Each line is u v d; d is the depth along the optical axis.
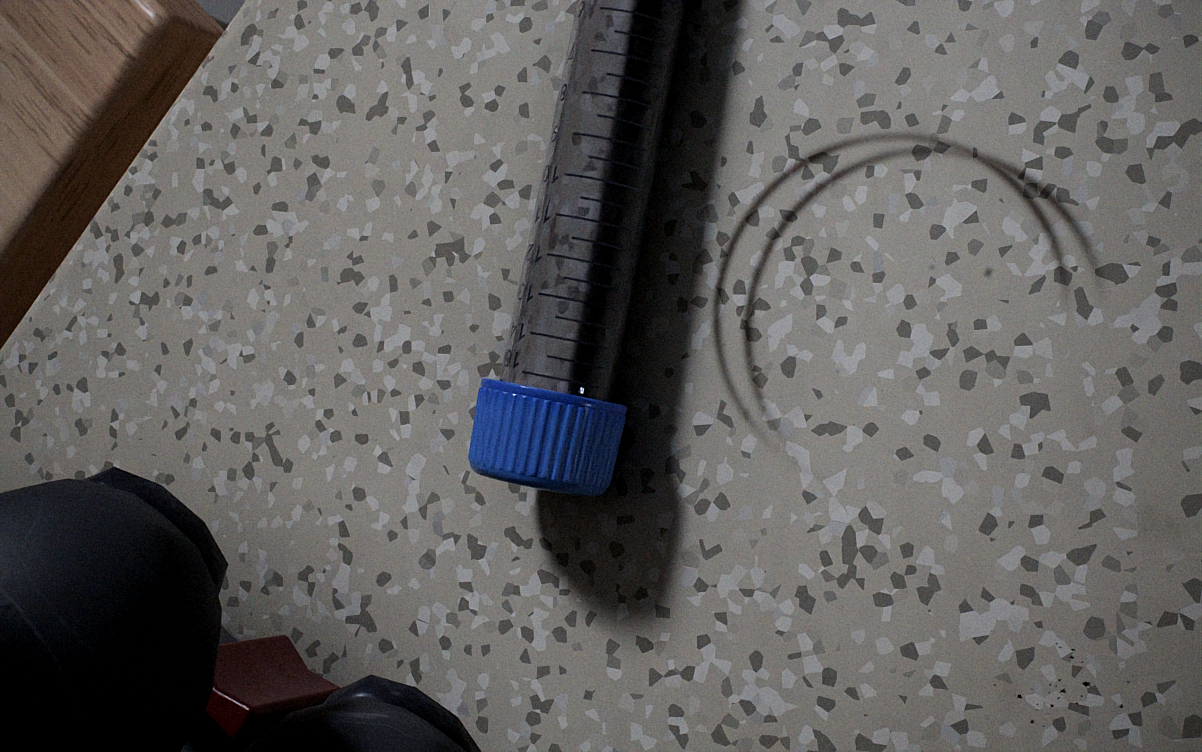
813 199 0.228
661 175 0.240
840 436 0.224
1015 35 0.218
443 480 0.252
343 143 0.265
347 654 0.257
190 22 0.365
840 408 0.224
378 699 0.074
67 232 0.381
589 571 0.240
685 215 0.237
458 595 0.249
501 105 0.253
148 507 0.063
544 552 0.243
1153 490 0.206
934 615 0.216
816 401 0.226
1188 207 0.206
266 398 0.268
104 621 0.057
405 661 0.252
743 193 0.233
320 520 0.261
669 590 0.234
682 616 0.233
